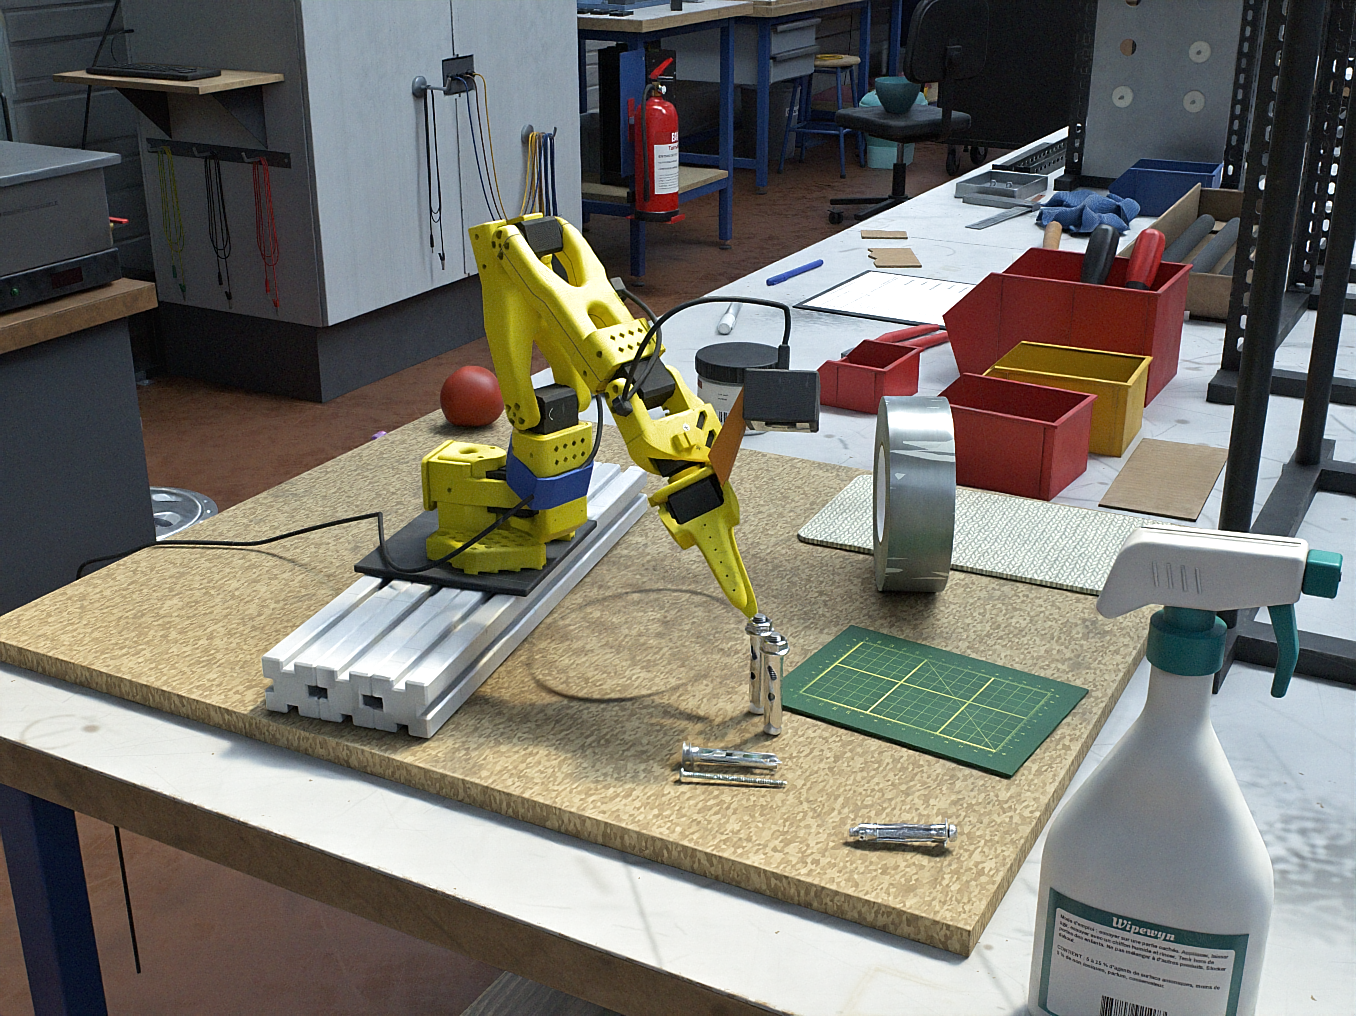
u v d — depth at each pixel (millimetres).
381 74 4336
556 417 1128
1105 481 1513
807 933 879
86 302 2514
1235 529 1149
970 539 1325
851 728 1046
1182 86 2724
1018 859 924
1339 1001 826
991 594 1239
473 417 1576
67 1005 1248
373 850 952
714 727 1050
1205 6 3054
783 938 875
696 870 928
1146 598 709
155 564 1292
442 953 2220
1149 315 1679
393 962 2202
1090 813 752
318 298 4317
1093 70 2786
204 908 2316
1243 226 1715
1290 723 1091
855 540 1323
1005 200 2685
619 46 5642
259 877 991
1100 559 1288
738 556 1064
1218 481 1513
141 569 1283
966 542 1320
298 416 4348
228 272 4444
